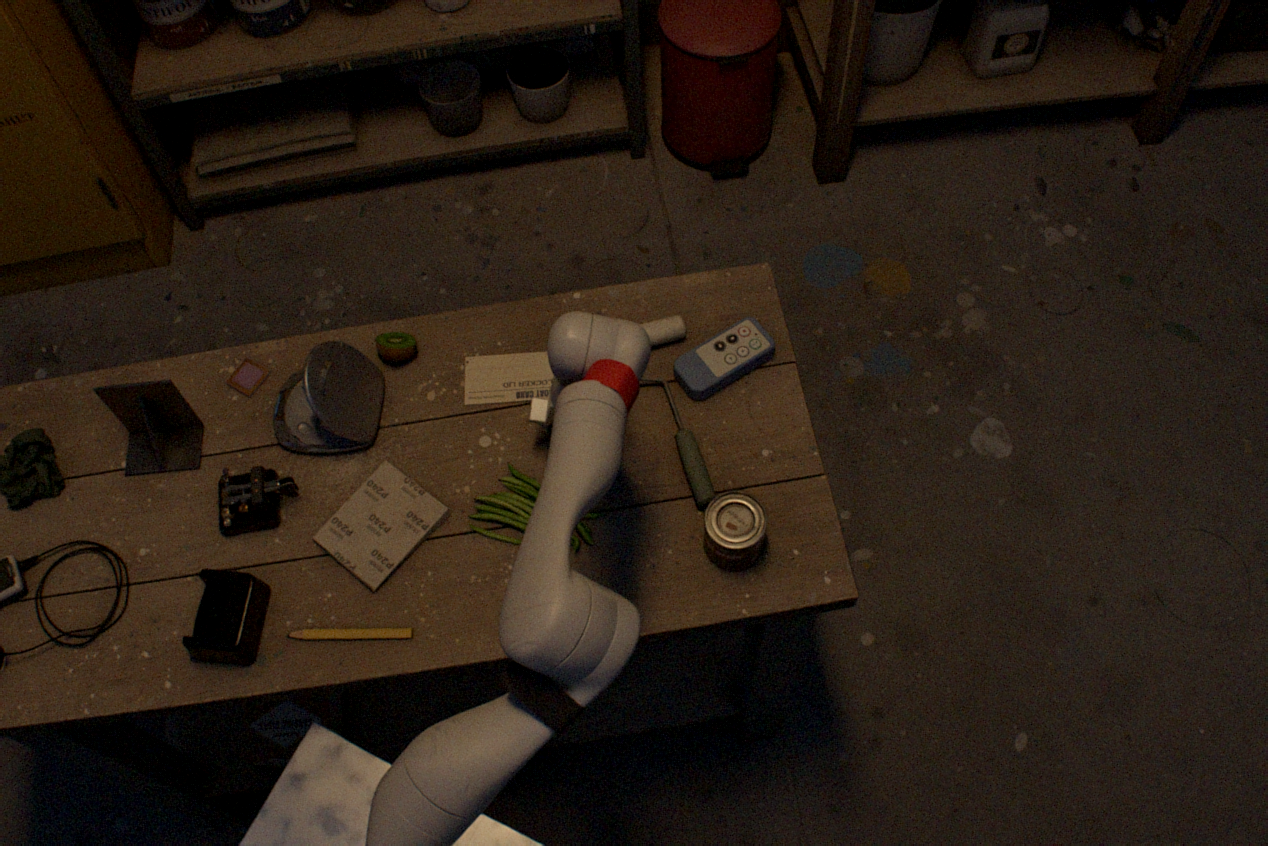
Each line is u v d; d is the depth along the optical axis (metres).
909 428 2.503
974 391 2.546
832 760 2.150
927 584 2.323
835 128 2.668
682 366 1.509
